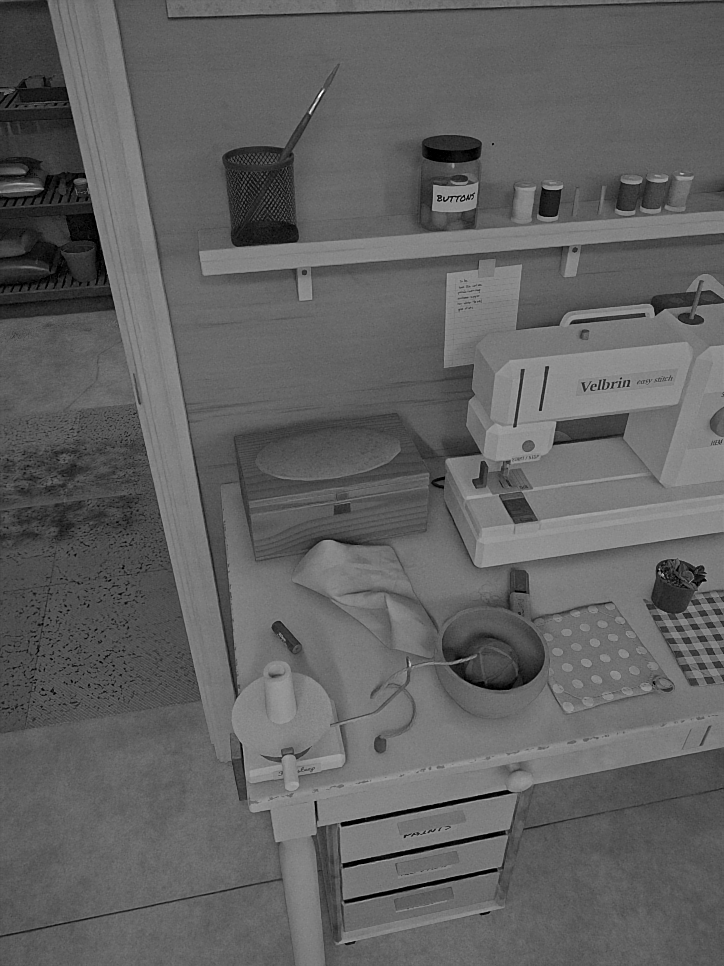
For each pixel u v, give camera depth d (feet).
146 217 3.013
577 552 3.426
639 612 3.203
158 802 5.145
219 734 5.161
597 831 4.971
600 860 4.822
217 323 3.405
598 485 3.454
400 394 3.830
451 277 3.490
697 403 3.112
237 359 3.533
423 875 4.039
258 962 4.372
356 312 3.508
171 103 2.840
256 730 2.525
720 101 3.247
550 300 3.673
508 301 3.624
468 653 2.802
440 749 2.696
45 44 10.248
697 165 3.403
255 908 4.605
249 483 3.342
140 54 2.726
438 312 3.592
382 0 2.737
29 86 9.566
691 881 4.716
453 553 3.495
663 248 3.623
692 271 3.732
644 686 2.896
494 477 3.504
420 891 4.150
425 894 4.157
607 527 3.365
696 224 3.176
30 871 4.786
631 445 3.602
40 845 4.917
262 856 4.853
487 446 3.140
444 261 3.441
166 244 3.150
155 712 5.712
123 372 9.781
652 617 3.180
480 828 3.845
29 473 8.055
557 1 2.852
